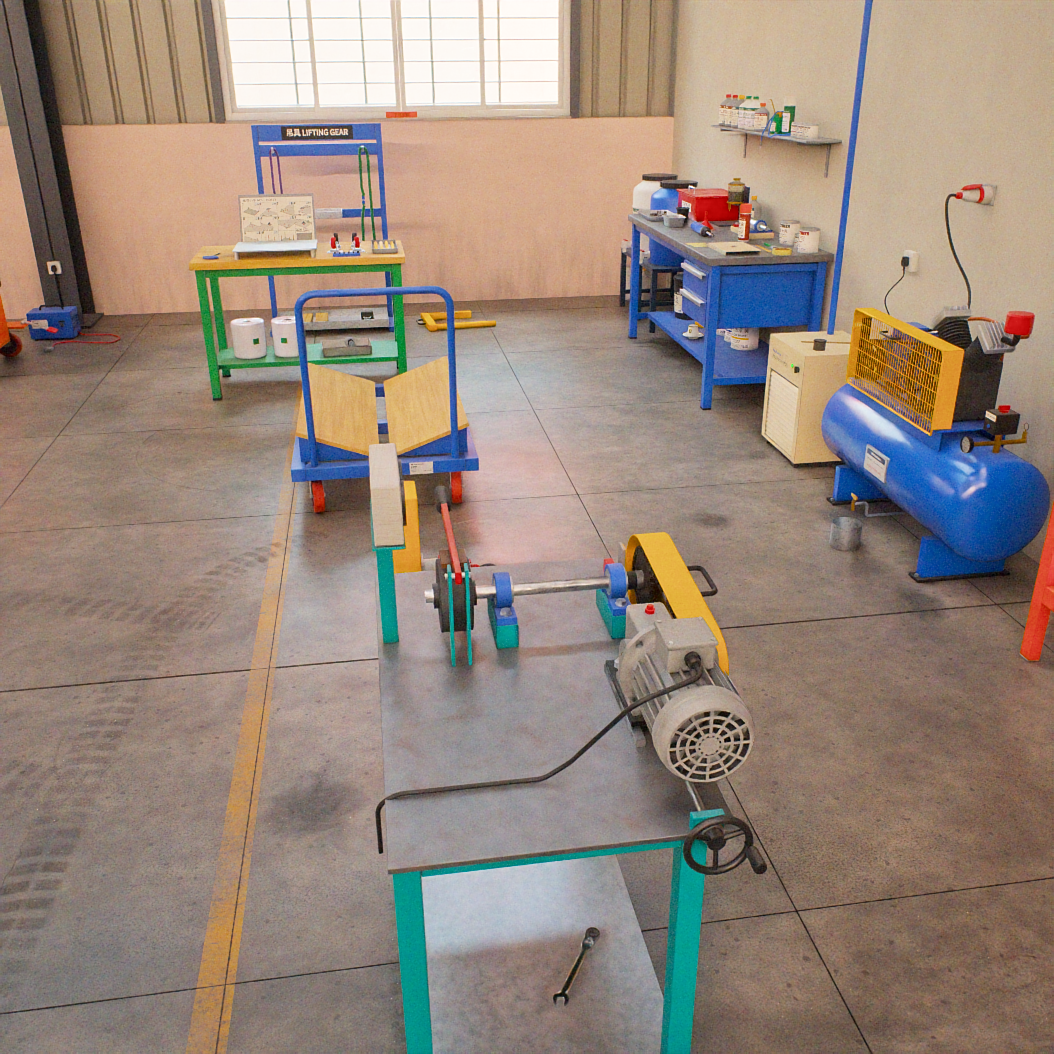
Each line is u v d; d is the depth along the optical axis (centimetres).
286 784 281.8
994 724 305.1
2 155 760.0
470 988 187.4
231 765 289.7
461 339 737.3
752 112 617.7
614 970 190.9
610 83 821.8
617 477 489.3
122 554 415.6
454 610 187.2
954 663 336.2
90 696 321.9
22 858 256.2
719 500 462.8
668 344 720.2
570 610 205.2
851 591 382.4
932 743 296.8
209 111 786.0
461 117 801.4
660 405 591.9
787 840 260.2
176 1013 213.9
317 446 439.4
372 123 729.6
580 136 818.7
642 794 153.4
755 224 604.2
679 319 710.9
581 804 151.5
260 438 544.1
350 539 427.3
